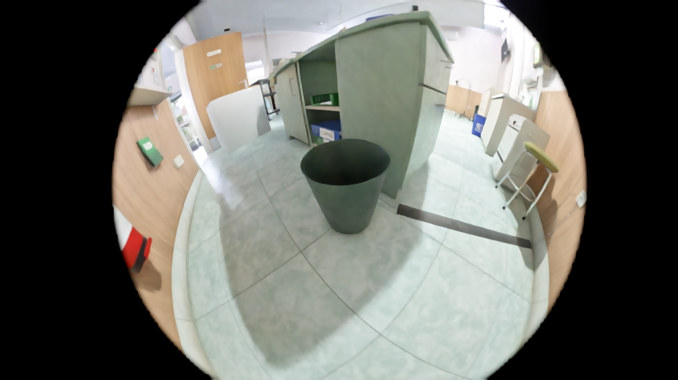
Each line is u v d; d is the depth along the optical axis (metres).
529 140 0.303
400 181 0.526
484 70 1.539
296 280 0.351
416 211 0.537
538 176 0.319
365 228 0.504
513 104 0.488
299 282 0.347
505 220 0.406
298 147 1.124
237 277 0.320
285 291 0.317
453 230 0.446
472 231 0.415
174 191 0.400
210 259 0.344
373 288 0.331
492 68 1.302
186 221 0.441
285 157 0.996
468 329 0.142
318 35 3.019
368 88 0.393
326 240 0.471
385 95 0.367
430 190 0.639
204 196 0.679
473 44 1.231
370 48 0.283
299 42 2.841
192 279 0.235
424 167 0.803
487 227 0.413
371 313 0.269
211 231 0.459
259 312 0.242
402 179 0.512
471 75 1.954
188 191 0.582
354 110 0.500
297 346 0.178
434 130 0.569
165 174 0.328
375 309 0.278
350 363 0.144
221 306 0.209
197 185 0.761
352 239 0.471
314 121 0.874
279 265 0.387
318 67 0.650
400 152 0.454
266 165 0.927
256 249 0.426
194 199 0.639
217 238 0.435
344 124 0.591
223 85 1.174
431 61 0.232
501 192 0.563
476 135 1.488
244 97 1.163
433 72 0.272
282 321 0.236
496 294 0.184
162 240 0.179
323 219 0.545
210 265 0.323
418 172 0.763
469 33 1.049
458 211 0.515
